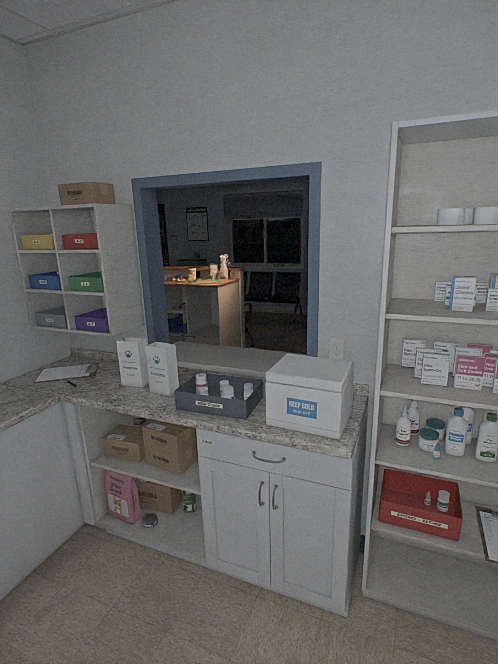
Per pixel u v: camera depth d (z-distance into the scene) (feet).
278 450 5.106
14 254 7.051
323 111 5.283
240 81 5.605
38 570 6.680
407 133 4.317
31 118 7.138
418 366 5.158
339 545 5.120
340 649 5.303
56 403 6.334
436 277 5.230
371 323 5.774
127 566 6.704
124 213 6.686
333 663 5.138
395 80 4.872
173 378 6.263
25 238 6.926
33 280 7.125
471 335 5.248
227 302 14.697
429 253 5.188
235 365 6.648
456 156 4.792
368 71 4.959
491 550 4.945
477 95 4.594
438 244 5.118
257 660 5.201
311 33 5.097
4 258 6.886
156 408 5.798
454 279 4.565
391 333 5.653
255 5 5.270
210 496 5.798
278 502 5.330
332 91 5.178
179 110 6.077
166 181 6.443
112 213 6.426
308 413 4.899
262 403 5.853
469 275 5.072
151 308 7.252
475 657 5.156
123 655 5.312
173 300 16.153
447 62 4.623
